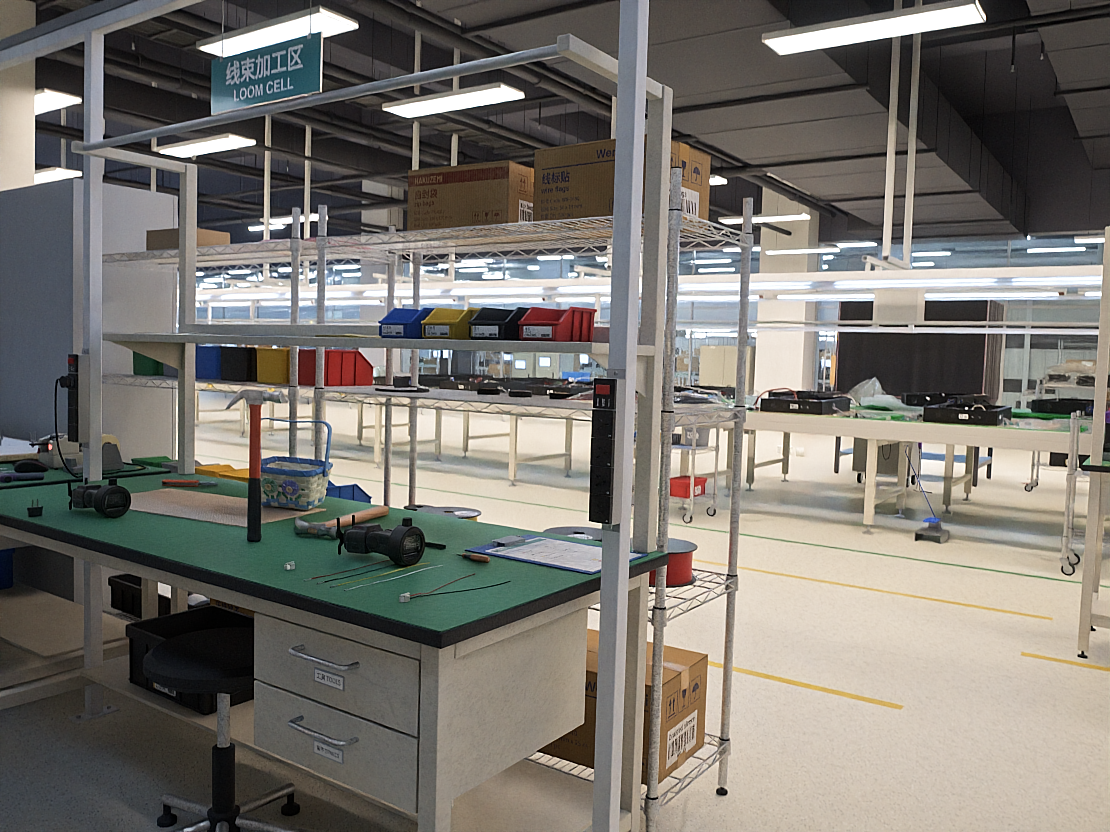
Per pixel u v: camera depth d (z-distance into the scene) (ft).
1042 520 23.149
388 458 10.260
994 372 30.334
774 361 54.688
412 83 6.137
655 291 6.346
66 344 11.555
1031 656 12.118
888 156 22.909
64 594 11.803
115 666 8.978
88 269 8.951
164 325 12.495
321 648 5.188
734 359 56.174
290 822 7.329
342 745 4.961
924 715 9.976
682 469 23.253
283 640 5.380
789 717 9.829
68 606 10.955
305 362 9.768
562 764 8.542
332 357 9.718
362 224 57.845
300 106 6.794
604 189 7.228
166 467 11.255
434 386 31.029
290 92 15.173
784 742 9.175
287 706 5.381
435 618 4.736
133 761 8.300
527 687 5.557
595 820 5.721
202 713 7.863
